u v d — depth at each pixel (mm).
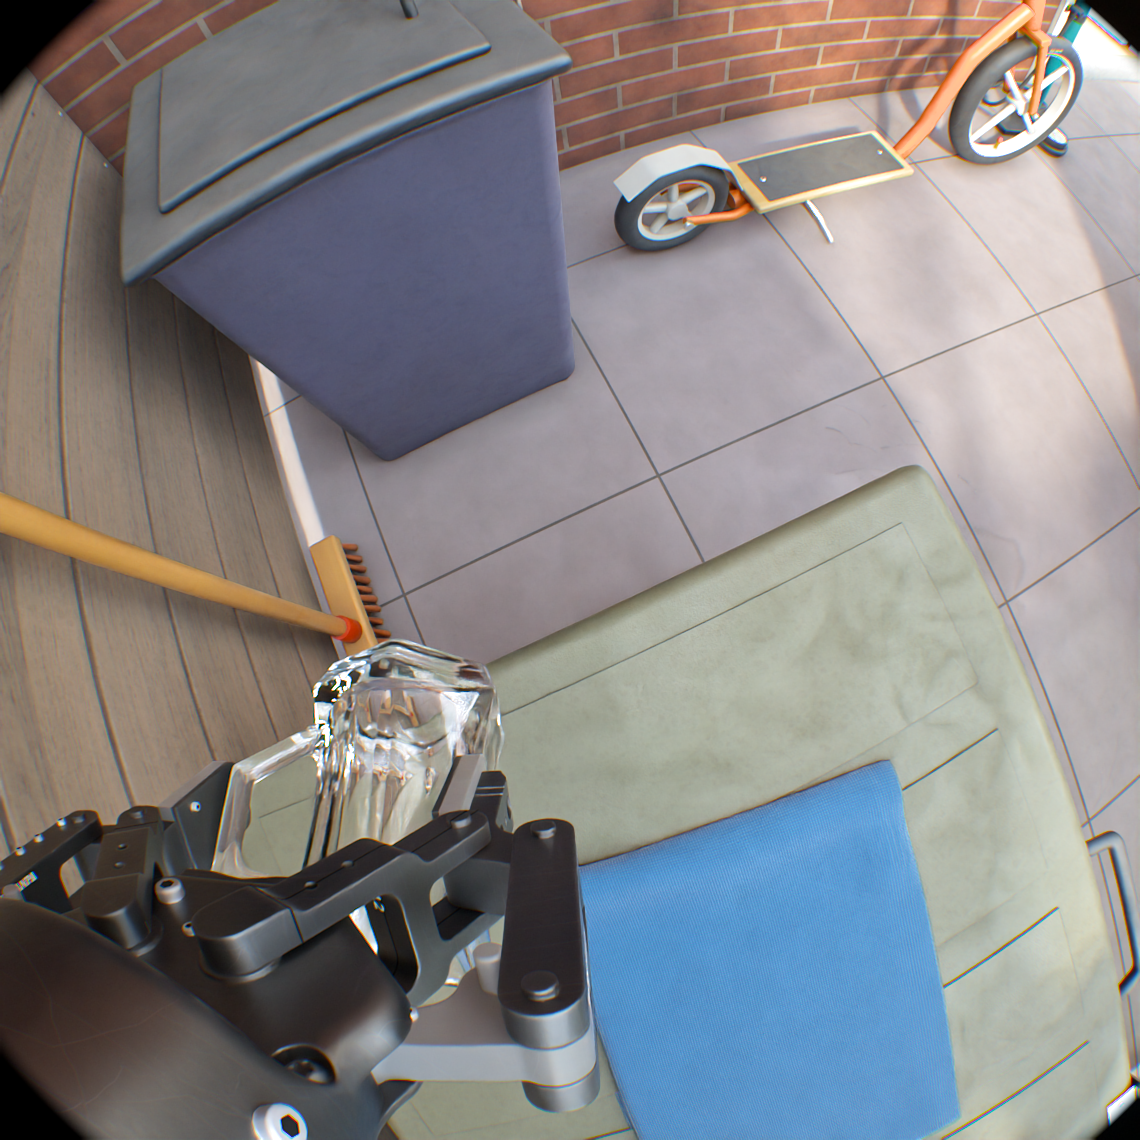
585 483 970
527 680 382
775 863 342
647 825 360
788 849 341
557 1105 77
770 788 358
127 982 50
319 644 838
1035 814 339
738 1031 325
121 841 109
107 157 606
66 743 326
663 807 361
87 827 124
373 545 977
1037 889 328
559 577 946
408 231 552
